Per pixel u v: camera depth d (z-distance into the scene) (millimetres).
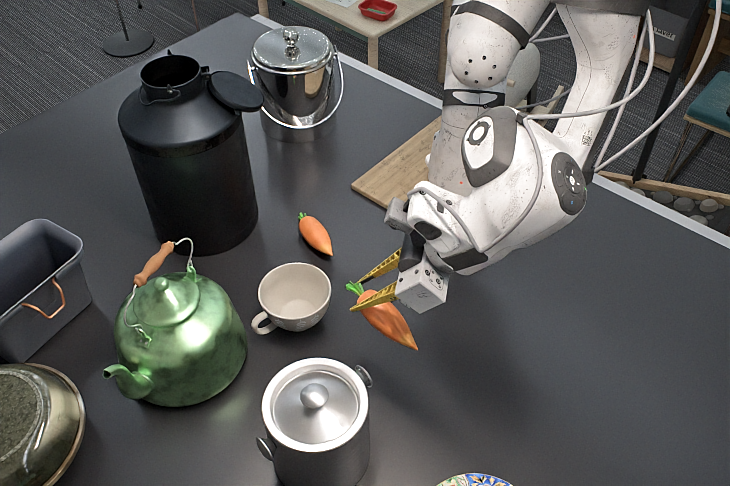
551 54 3390
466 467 985
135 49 3430
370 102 1592
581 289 1207
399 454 999
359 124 1535
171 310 976
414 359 1111
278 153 1469
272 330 1128
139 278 920
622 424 1028
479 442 1011
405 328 952
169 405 1030
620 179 2667
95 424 1036
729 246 1277
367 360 1110
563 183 742
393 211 838
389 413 1045
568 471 979
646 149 2509
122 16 3383
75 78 3287
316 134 1488
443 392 1069
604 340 1132
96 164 1450
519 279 1224
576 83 887
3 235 1310
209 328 1001
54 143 1501
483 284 1217
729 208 2381
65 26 3625
